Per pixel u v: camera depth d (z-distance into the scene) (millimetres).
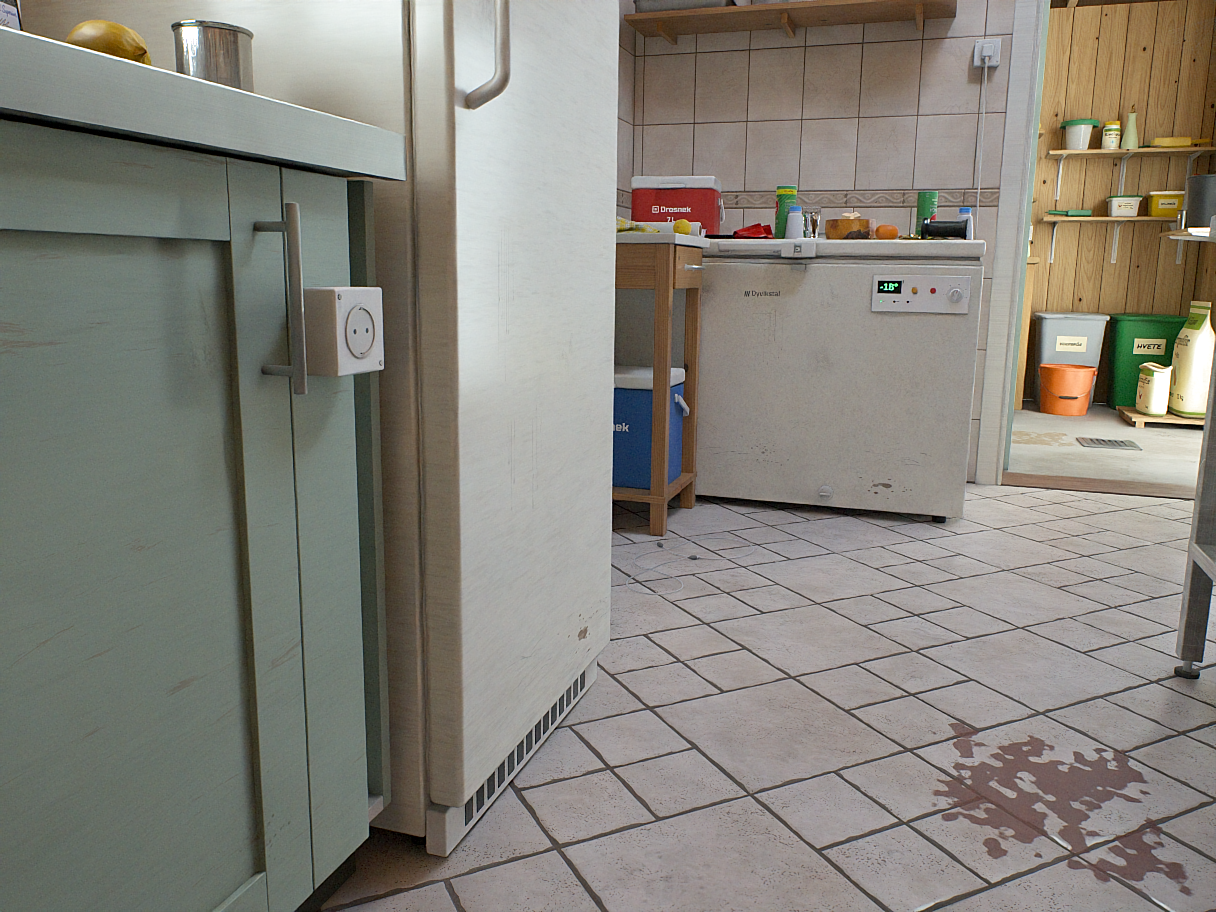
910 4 3184
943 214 3456
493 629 1254
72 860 713
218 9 1123
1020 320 3667
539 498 1375
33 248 647
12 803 662
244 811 898
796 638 2021
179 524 793
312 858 998
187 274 782
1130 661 1925
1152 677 1849
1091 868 1246
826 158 3551
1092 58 5642
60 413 676
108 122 659
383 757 1153
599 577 1664
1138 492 3436
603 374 1608
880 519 3020
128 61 672
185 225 766
